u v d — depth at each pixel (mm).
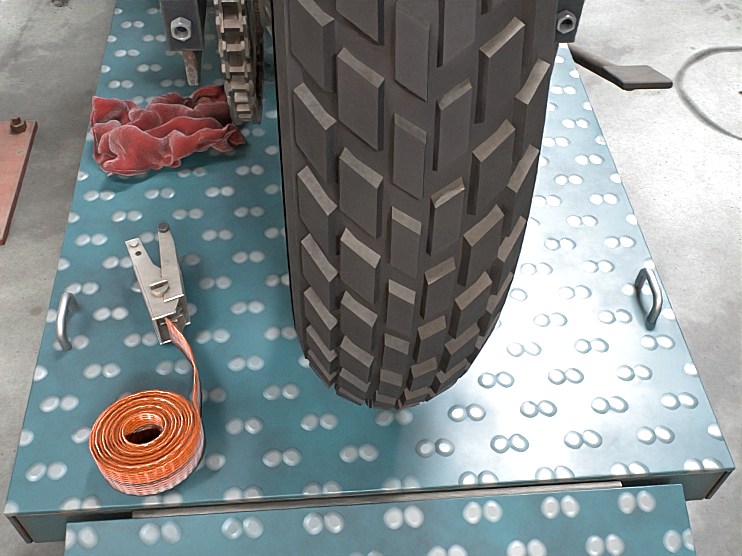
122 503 650
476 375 739
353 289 382
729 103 1299
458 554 647
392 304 381
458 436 698
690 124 1262
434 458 684
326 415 707
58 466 669
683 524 665
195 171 900
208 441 688
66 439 685
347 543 646
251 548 641
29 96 1257
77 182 883
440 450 689
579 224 865
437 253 366
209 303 782
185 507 657
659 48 1391
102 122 919
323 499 663
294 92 340
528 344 763
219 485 663
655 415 718
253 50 645
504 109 335
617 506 668
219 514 649
